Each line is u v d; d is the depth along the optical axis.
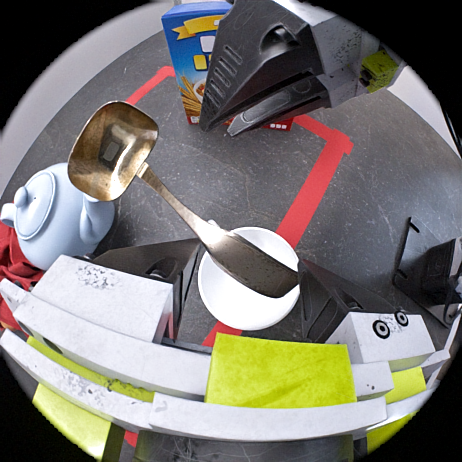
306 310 0.104
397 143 0.329
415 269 0.268
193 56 0.200
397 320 0.063
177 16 0.136
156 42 0.427
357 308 0.071
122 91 0.375
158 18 0.395
